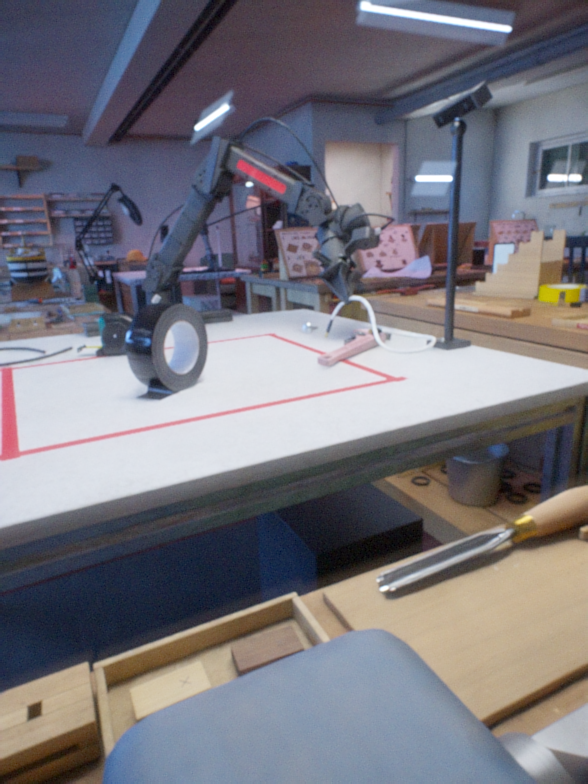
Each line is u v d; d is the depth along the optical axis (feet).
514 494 5.488
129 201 10.740
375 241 3.522
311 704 0.214
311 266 10.637
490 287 5.456
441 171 20.610
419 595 1.026
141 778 0.191
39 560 1.548
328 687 0.221
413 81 16.493
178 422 2.158
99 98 16.321
